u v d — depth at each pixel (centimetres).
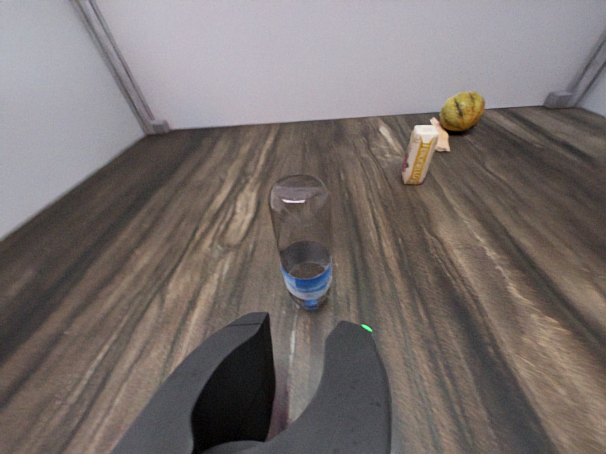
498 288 28.1
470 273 29.9
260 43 62.8
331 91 69.9
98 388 23.9
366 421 6.7
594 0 53.3
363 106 72.3
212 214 43.8
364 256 33.4
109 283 33.8
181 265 35.1
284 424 20.5
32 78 48.9
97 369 25.2
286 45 62.8
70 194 54.0
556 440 18.4
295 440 6.3
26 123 47.8
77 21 58.1
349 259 33.2
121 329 28.4
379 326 26.0
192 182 53.2
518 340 23.8
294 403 21.6
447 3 55.1
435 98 69.5
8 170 45.0
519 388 21.0
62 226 45.1
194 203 46.9
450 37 59.4
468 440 18.8
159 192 51.3
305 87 69.6
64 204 51.0
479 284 28.7
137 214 45.8
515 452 18.1
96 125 62.6
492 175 45.2
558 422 19.1
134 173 59.1
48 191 51.5
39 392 24.1
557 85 65.2
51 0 52.6
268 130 73.1
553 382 21.1
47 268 37.1
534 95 67.3
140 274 34.5
